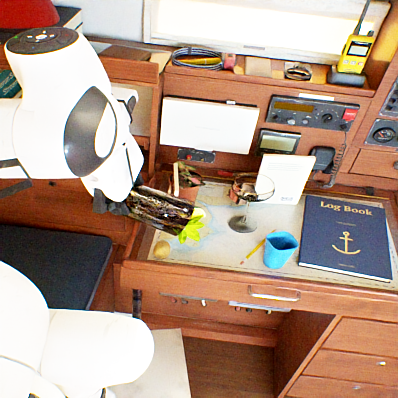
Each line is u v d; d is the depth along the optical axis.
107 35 1.352
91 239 1.579
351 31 1.255
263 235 1.209
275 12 1.238
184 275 1.078
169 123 1.261
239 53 1.329
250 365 1.740
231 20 1.267
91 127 0.436
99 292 1.474
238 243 1.176
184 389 0.908
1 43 1.113
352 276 1.121
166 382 0.916
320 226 1.227
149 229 1.188
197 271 1.060
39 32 0.456
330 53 1.305
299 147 1.332
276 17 1.248
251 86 1.193
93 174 0.607
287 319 1.675
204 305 1.685
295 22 1.253
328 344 1.265
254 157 1.378
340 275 1.120
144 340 0.602
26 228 1.595
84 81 0.458
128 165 0.642
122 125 0.567
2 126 0.426
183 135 1.288
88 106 0.444
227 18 1.263
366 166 1.359
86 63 0.459
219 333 1.771
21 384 0.293
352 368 1.361
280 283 1.061
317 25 1.253
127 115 0.590
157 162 1.385
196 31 1.301
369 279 1.112
